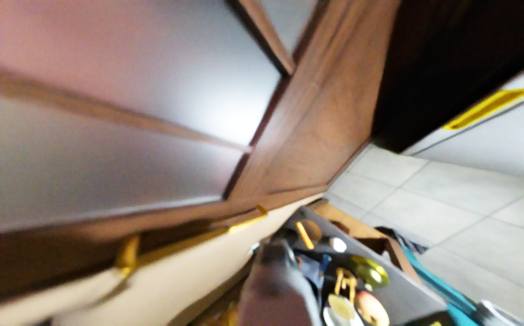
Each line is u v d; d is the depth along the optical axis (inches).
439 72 22.15
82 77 53.65
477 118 10.19
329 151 15.66
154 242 6.05
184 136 4.02
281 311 2.81
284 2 71.20
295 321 2.61
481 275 19.22
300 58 4.83
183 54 45.79
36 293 4.04
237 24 3.59
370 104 14.12
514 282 17.48
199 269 12.07
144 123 3.24
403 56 11.44
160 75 66.99
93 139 66.49
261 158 7.18
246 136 81.24
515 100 7.75
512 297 17.42
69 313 5.46
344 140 16.75
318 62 5.39
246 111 86.54
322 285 19.21
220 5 3.21
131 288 7.14
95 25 46.42
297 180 14.99
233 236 12.18
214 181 28.30
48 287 4.16
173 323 20.30
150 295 9.13
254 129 6.58
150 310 10.90
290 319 2.65
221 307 36.83
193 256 9.50
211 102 90.07
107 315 7.34
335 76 6.69
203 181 80.44
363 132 20.81
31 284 3.87
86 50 50.57
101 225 4.06
